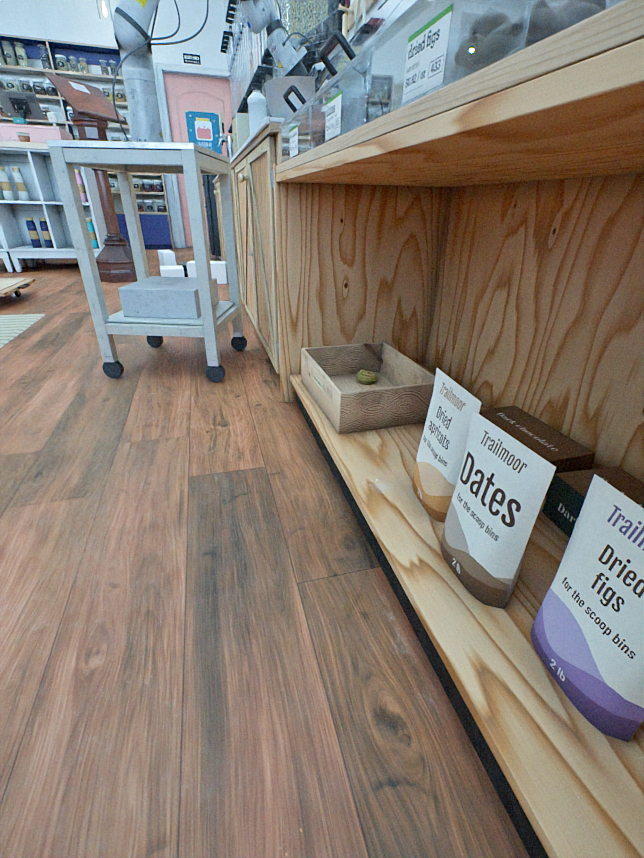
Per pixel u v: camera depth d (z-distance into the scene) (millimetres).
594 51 220
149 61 1283
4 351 1813
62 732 520
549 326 911
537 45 254
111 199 3275
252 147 1424
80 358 1751
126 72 1244
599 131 324
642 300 714
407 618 668
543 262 908
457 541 602
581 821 377
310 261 1199
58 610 672
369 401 978
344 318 1307
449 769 491
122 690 564
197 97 5487
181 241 6104
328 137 689
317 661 603
